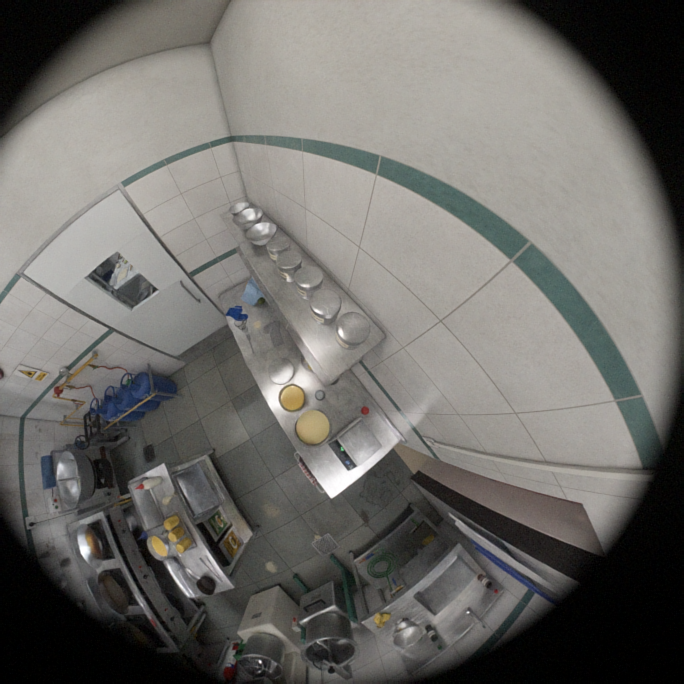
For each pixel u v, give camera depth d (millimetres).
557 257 101
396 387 692
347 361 525
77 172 291
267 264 735
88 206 433
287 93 265
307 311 614
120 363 1248
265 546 1041
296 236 763
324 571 890
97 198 448
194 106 454
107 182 439
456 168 158
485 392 289
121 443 1402
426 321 376
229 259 1416
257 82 290
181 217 893
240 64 261
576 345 102
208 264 1310
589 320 81
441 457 601
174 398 1833
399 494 1339
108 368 1132
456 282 261
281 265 601
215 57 286
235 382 1992
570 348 111
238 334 1395
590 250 63
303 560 968
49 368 600
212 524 876
